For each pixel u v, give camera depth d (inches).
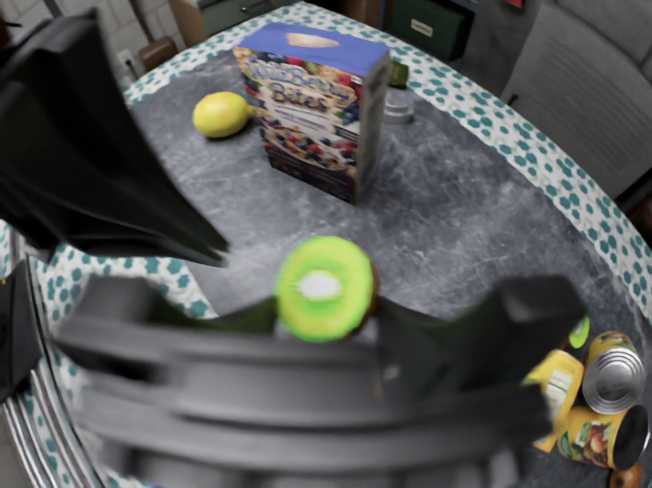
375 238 14.35
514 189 15.11
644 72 12.32
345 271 5.46
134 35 42.56
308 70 8.79
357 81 8.21
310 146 12.66
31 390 11.46
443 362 2.60
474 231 14.19
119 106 3.30
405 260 13.80
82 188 3.02
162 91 21.04
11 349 10.73
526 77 24.35
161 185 4.19
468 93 18.79
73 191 2.90
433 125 17.30
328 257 5.78
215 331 2.95
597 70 16.53
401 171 15.90
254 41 9.27
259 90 10.99
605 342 8.74
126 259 14.79
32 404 11.08
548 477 8.67
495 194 15.03
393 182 15.62
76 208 3.02
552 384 8.44
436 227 14.40
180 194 4.51
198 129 16.34
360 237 14.41
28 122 1.98
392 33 51.19
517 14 22.19
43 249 3.97
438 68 20.15
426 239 14.17
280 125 12.45
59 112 2.87
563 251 13.36
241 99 16.20
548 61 20.67
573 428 8.70
